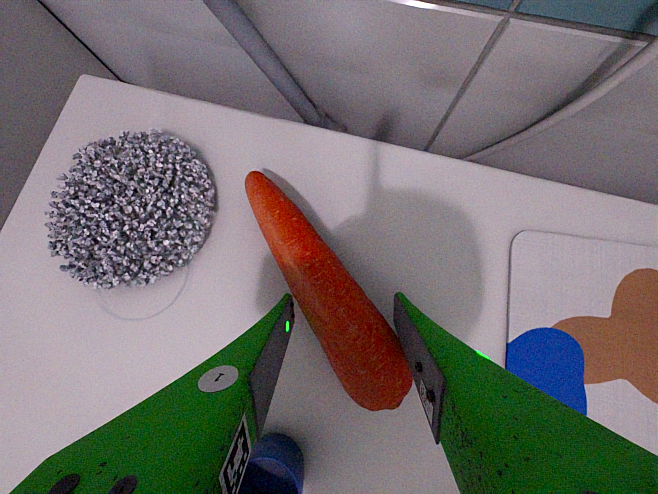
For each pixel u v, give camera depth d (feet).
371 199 0.558
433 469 0.461
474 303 0.509
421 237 0.538
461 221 0.540
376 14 0.467
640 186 0.696
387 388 0.369
